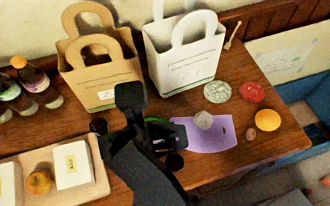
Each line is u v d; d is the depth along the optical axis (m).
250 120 0.804
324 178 1.533
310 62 1.355
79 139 0.768
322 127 1.681
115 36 0.708
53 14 0.708
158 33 0.737
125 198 0.698
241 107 0.827
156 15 0.676
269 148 0.758
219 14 0.901
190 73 0.782
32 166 0.731
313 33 1.149
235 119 0.807
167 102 0.843
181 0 0.811
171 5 0.815
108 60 0.790
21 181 0.699
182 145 0.438
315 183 1.562
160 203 0.318
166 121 0.789
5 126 0.814
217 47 0.716
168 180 0.317
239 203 1.516
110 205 0.691
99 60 0.779
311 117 1.718
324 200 1.513
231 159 0.744
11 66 0.809
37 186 0.646
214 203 1.519
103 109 0.826
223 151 0.757
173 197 0.316
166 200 0.317
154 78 0.838
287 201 0.755
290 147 0.758
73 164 0.681
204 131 0.787
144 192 0.320
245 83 0.854
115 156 0.327
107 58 0.780
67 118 0.823
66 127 0.807
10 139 0.792
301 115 1.727
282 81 1.430
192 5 0.697
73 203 0.679
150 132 0.443
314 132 1.650
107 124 0.757
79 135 0.793
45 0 0.665
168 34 0.759
